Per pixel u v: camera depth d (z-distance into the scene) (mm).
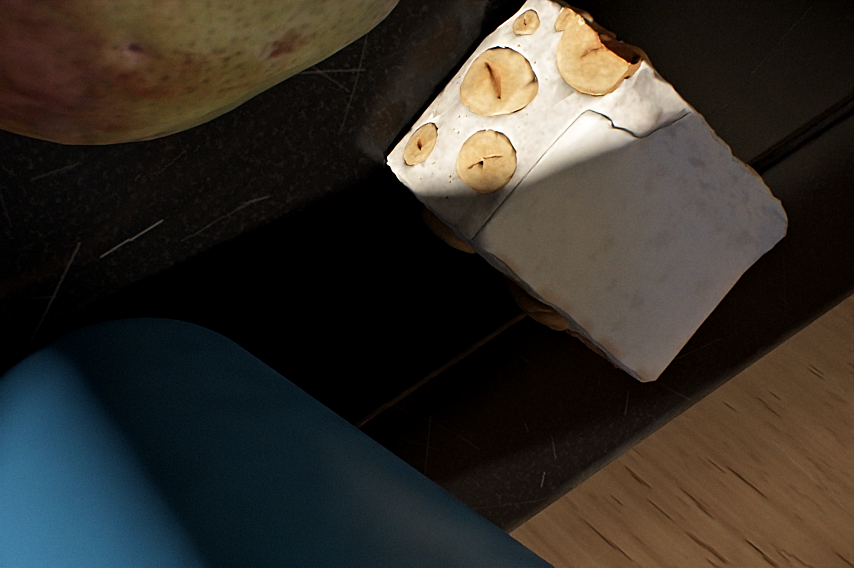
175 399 243
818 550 332
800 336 374
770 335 336
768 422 359
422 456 309
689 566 339
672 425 367
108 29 180
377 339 296
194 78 188
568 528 356
